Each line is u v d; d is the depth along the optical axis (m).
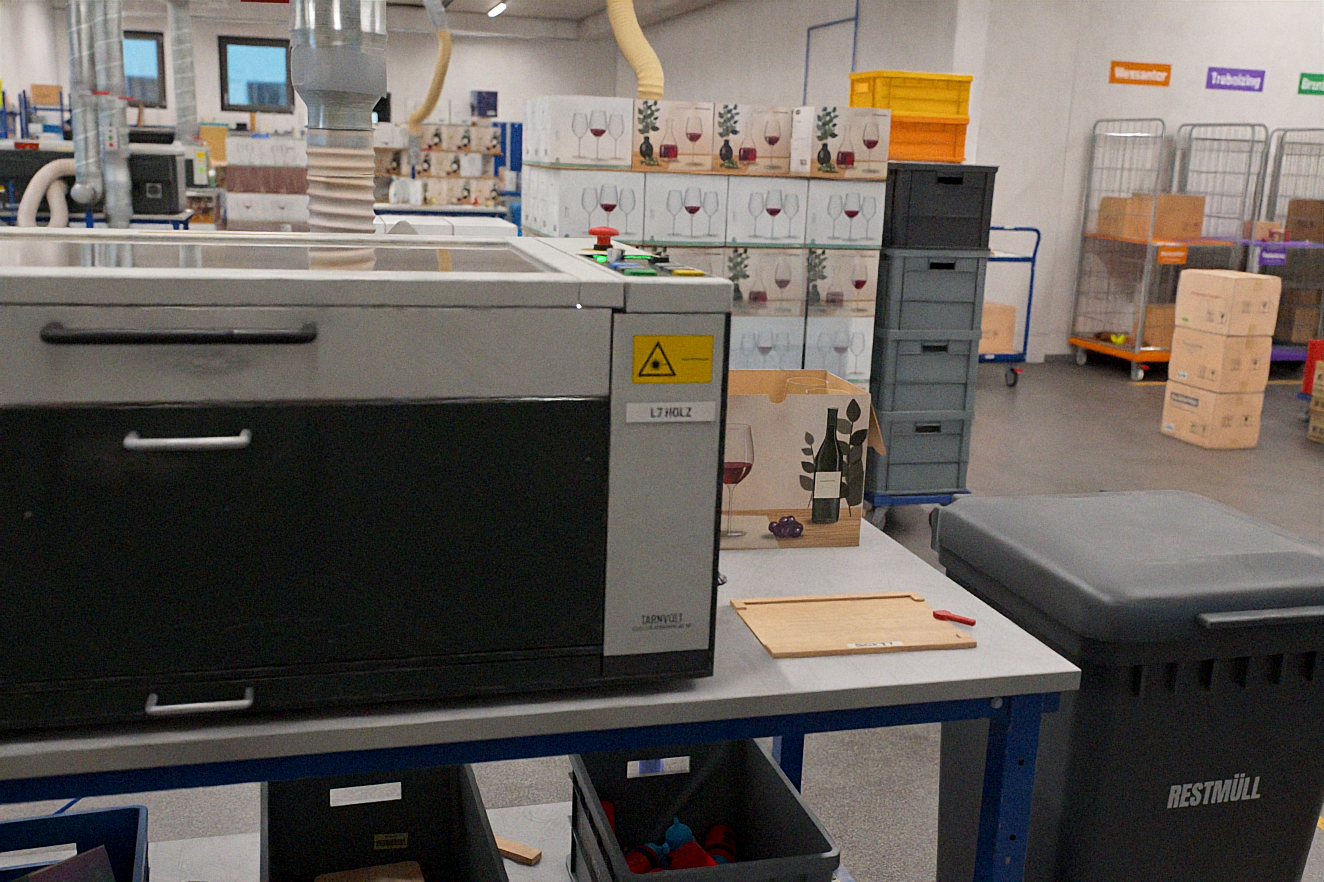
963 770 1.974
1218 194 9.376
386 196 11.836
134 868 1.668
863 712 1.450
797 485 1.878
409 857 1.940
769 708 1.387
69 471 1.163
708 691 1.385
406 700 1.334
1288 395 8.307
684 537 1.336
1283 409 7.807
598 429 1.285
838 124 4.342
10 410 1.138
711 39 16.856
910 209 4.582
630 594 1.335
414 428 1.236
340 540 1.242
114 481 1.175
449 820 1.945
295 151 11.298
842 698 1.408
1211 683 1.642
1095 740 1.649
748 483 1.862
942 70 10.709
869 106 4.800
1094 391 8.179
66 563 1.180
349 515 1.239
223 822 2.669
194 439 1.150
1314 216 8.948
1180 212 8.809
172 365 1.165
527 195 4.766
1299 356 8.883
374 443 1.229
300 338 1.142
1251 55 9.186
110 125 8.356
